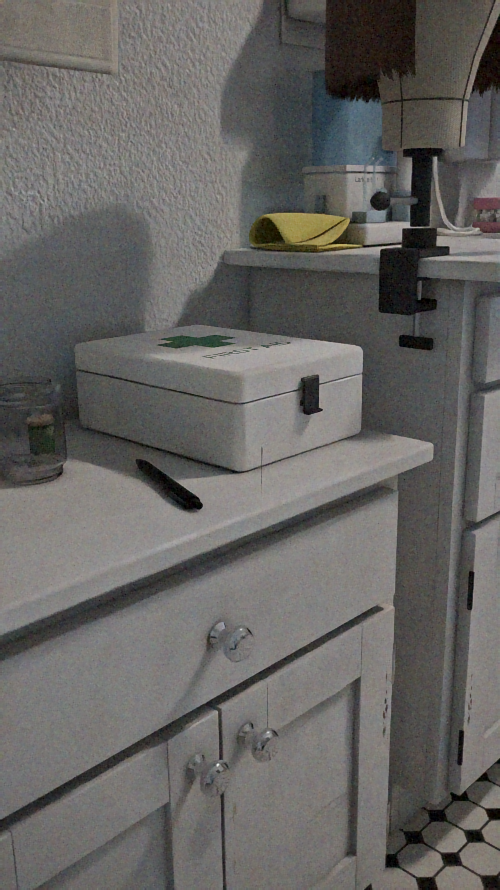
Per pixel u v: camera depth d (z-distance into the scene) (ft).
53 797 2.072
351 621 2.902
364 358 3.465
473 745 3.713
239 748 2.509
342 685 2.848
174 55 3.318
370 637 2.918
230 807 2.530
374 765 3.099
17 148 2.920
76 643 1.993
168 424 2.778
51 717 1.980
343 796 3.034
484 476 3.327
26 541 2.113
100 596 2.100
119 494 2.436
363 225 3.615
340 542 2.686
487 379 3.202
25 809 2.033
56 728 1.996
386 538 2.875
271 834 2.755
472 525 3.454
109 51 2.781
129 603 2.103
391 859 3.802
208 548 2.184
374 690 3.002
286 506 2.380
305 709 2.718
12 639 1.937
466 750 3.671
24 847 1.994
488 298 3.117
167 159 3.387
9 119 2.880
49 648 1.938
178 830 2.379
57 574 1.925
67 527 2.198
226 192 3.644
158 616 2.169
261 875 2.711
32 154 2.964
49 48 2.621
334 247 3.462
